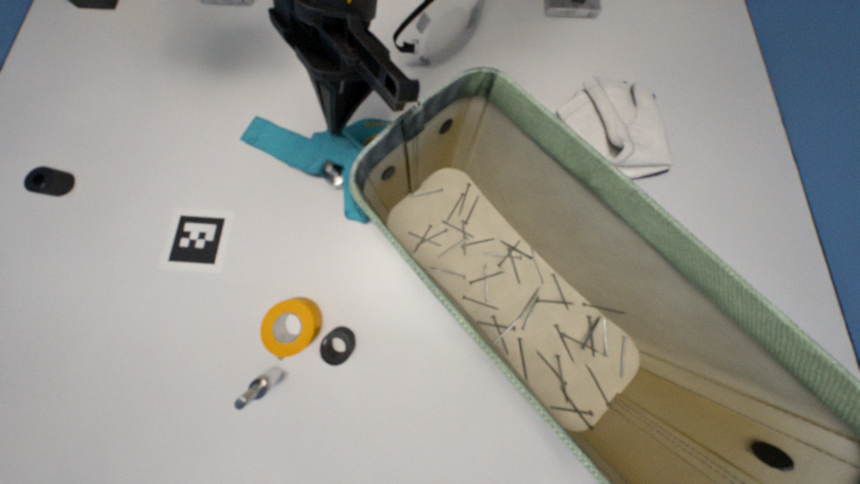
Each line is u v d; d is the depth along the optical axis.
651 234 0.143
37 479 0.223
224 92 0.309
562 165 0.161
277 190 0.282
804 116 0.286
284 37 0.130
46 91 0.308
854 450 0.128
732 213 0.278
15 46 0.322
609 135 0.265
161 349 0.246
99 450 0.228
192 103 0.305
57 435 0.230
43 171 0.266
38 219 0.273
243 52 0.321
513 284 0.259
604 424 0.226
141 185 0.282
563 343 0.246
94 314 0.253
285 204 0.278
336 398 0.237
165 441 0.229
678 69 0.318
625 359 0.244
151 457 0.227
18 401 0.236
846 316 0.253
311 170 0.260
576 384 0.239
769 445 0.151
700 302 0.150
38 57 0.319
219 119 0.301
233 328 0.250
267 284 0.260
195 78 0.313
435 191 0.277
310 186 0.283
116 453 0.227
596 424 0.231
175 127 0.298
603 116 0.270
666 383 0.216
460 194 0.279
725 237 0.272
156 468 0.225
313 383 0.240
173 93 0.308
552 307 0.254
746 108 0.306
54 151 0.291
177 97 0.307
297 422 0.233
